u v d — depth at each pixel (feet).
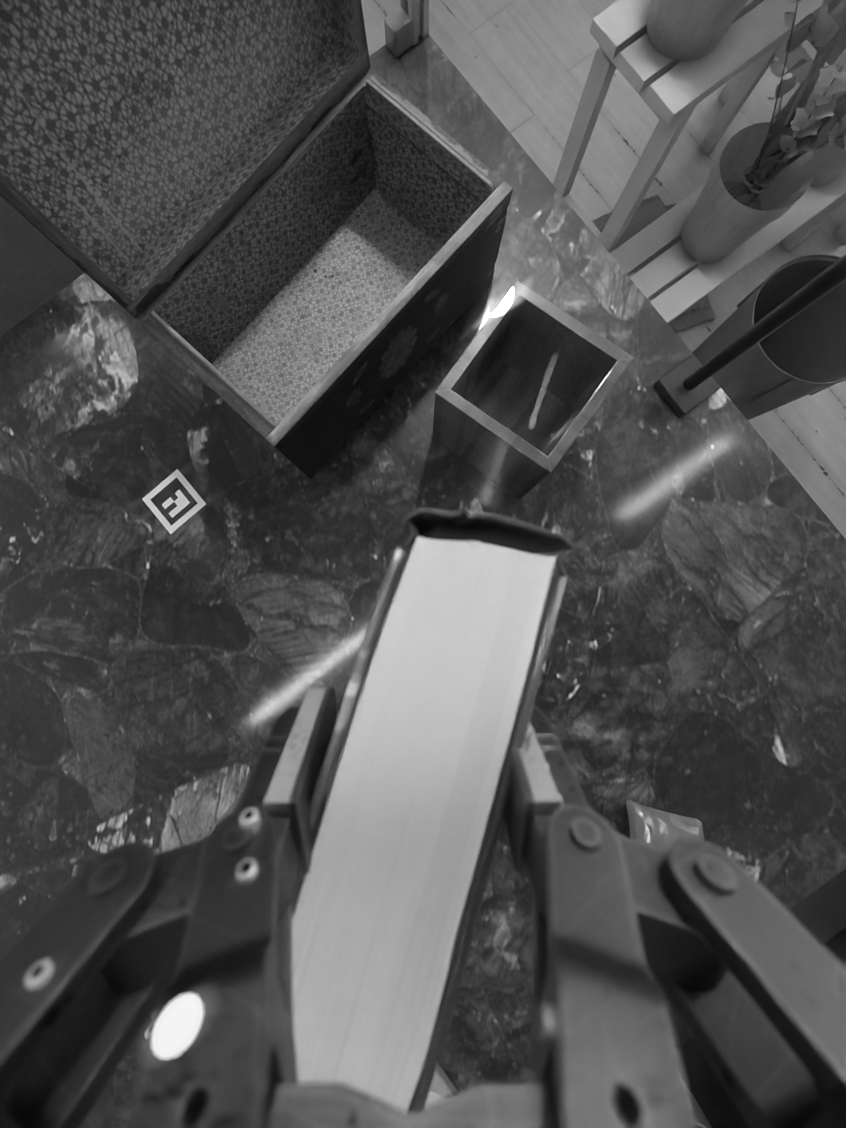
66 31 0.894
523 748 0.275
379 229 1.668
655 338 1.691
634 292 1.702
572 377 1.485
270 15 1.131
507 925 1.620
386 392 1.678
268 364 1.663
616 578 1.658
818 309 3.149
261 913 0.181
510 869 1.628
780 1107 0.165
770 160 2.566
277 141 1.285
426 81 1.773
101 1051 0.182
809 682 1.614
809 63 3.338
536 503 1.682
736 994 0.198
